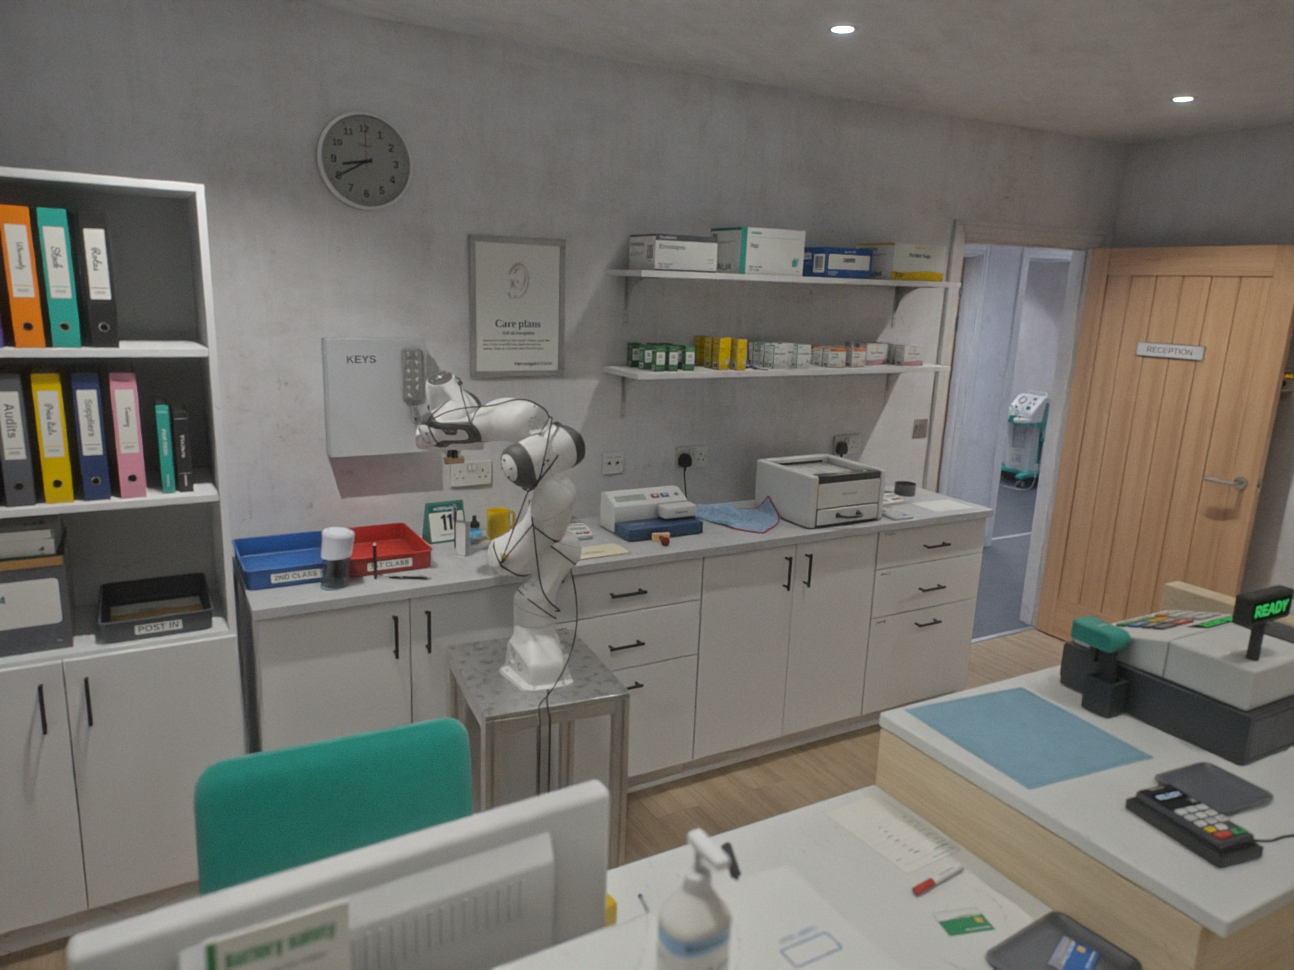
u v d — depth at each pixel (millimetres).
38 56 2283
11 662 2191
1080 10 2347
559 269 3069
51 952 2375
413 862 943
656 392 3374
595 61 2983
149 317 2489
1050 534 4718
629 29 2646
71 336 2133
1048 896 1562
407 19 2639
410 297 2852
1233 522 3936
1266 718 1738
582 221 3081
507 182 2925
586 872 1069
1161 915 1389
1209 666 1777
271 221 2613
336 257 2719
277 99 2555
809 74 3128
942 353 4041
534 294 3045
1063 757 1737
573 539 2404
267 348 2680
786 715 3383
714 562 3056
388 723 2596
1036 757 1732
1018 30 2536
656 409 3390
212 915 845
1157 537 4236
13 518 2290
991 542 6499
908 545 3510
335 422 2744
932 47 2735
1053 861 1547
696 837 831
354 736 1515
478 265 2929
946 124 3786
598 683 2394
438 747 1553
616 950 950
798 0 2325
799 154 3458
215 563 2692
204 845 1404
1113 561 4435
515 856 1001
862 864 1648
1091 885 1488
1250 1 2254
